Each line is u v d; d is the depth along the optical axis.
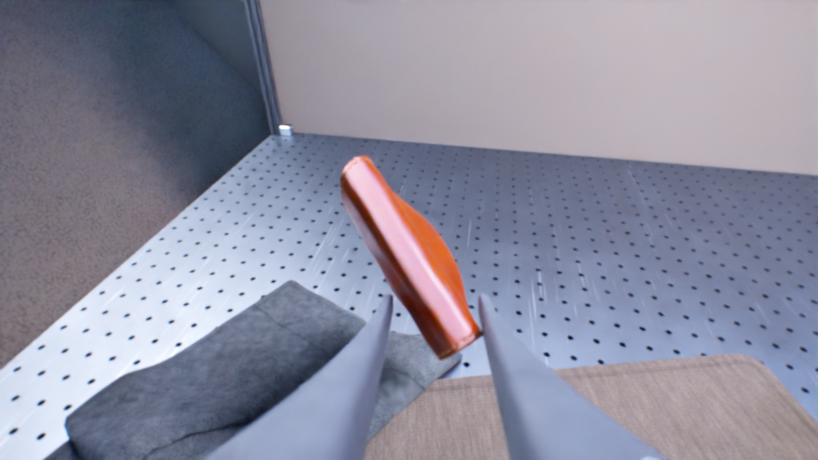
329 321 0.407
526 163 0.719
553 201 0.618
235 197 0.613
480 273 0.485
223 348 0.388
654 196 0.635
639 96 0.670
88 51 1.325
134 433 0.270
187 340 0.400
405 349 0.377
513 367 0.111
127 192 1.205
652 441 0.323
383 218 0.159
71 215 1.068
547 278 0.480
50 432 0.325
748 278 0.486
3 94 1.083
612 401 0.351
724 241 0.544
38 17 1.254
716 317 0.435
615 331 0.418
